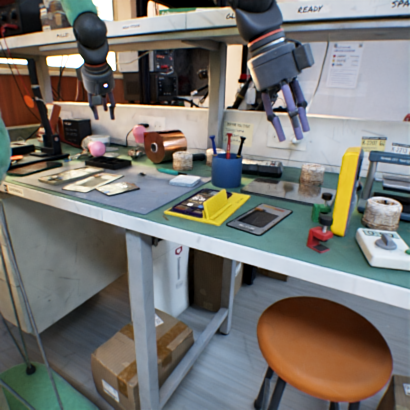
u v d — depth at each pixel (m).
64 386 0.863
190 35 0.739
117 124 1.252
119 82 2.427
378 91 2.109
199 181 0.778
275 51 0.480
